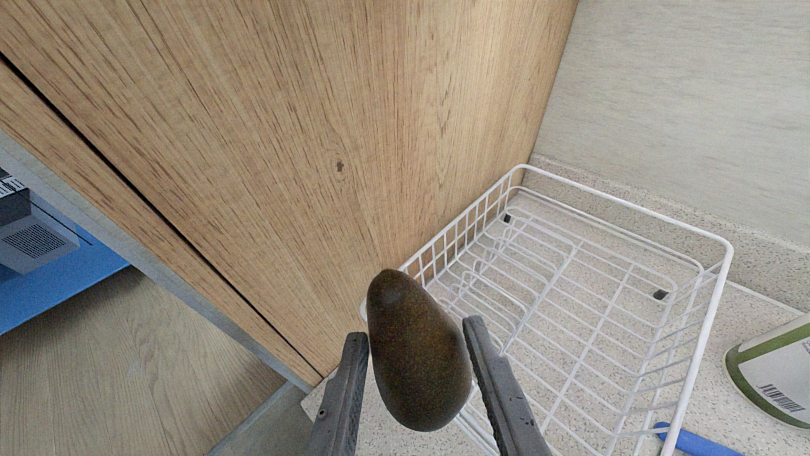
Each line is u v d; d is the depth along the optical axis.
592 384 0.389
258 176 0.199
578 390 0.386
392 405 0.158
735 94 0.366
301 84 0.189
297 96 0.191
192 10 0.136
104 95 0.129
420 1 0.224
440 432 0.366
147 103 0.140
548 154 0.588
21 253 1.504
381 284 0.142
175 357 1.409
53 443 1.197
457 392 0.155
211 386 1.302
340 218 0.280
